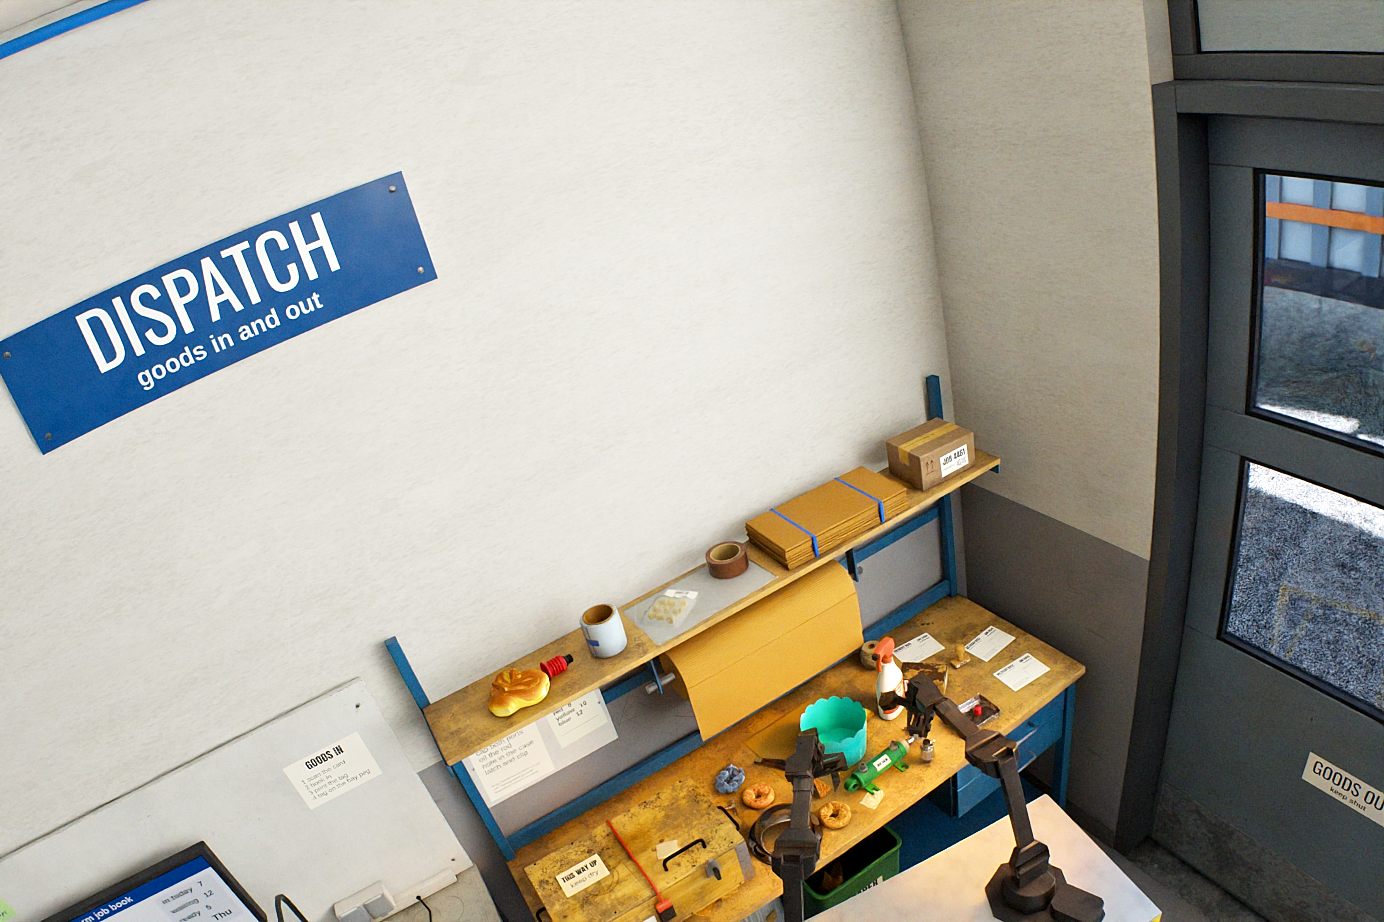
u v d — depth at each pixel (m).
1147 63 1.473
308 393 1.669
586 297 1.892
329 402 1.698
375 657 1.957
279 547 1.752
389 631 1.952
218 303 1.504
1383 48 1.125
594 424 2.020
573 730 2.292
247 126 1.417
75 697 1.621
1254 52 1.348
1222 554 2.017
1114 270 1.817
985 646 2.599
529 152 1.704
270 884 1.989
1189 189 1.579
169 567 1.643
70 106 1.241
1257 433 1.776
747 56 1.847
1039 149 1.836
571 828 2.384
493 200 1.708
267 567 1.753
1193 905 2.461
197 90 1.345
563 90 1.685
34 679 1.561
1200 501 2.018
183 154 1.378
